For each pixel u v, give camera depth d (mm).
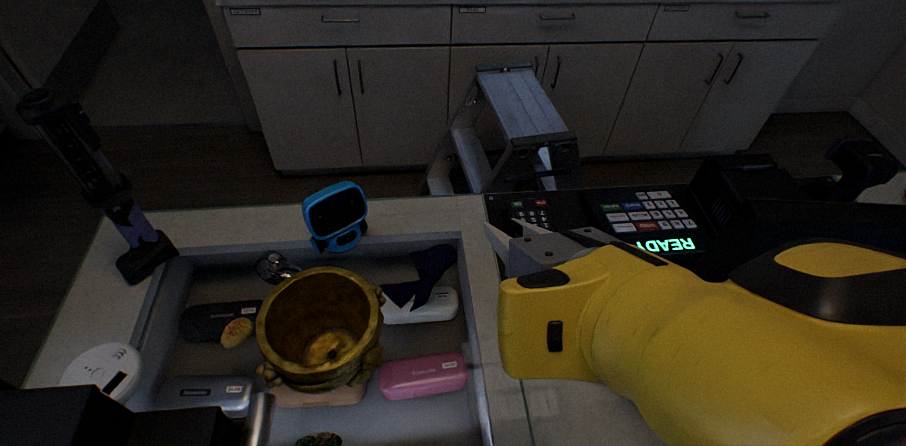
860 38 2513
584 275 292
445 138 1792
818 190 1044
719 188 921
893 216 423
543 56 1895
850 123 2817
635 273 278
